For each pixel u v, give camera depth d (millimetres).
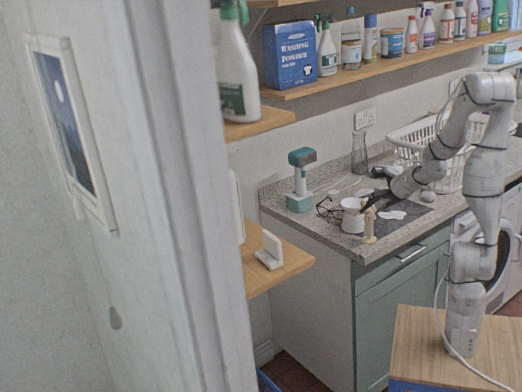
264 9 1850
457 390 1213
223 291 811
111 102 783
